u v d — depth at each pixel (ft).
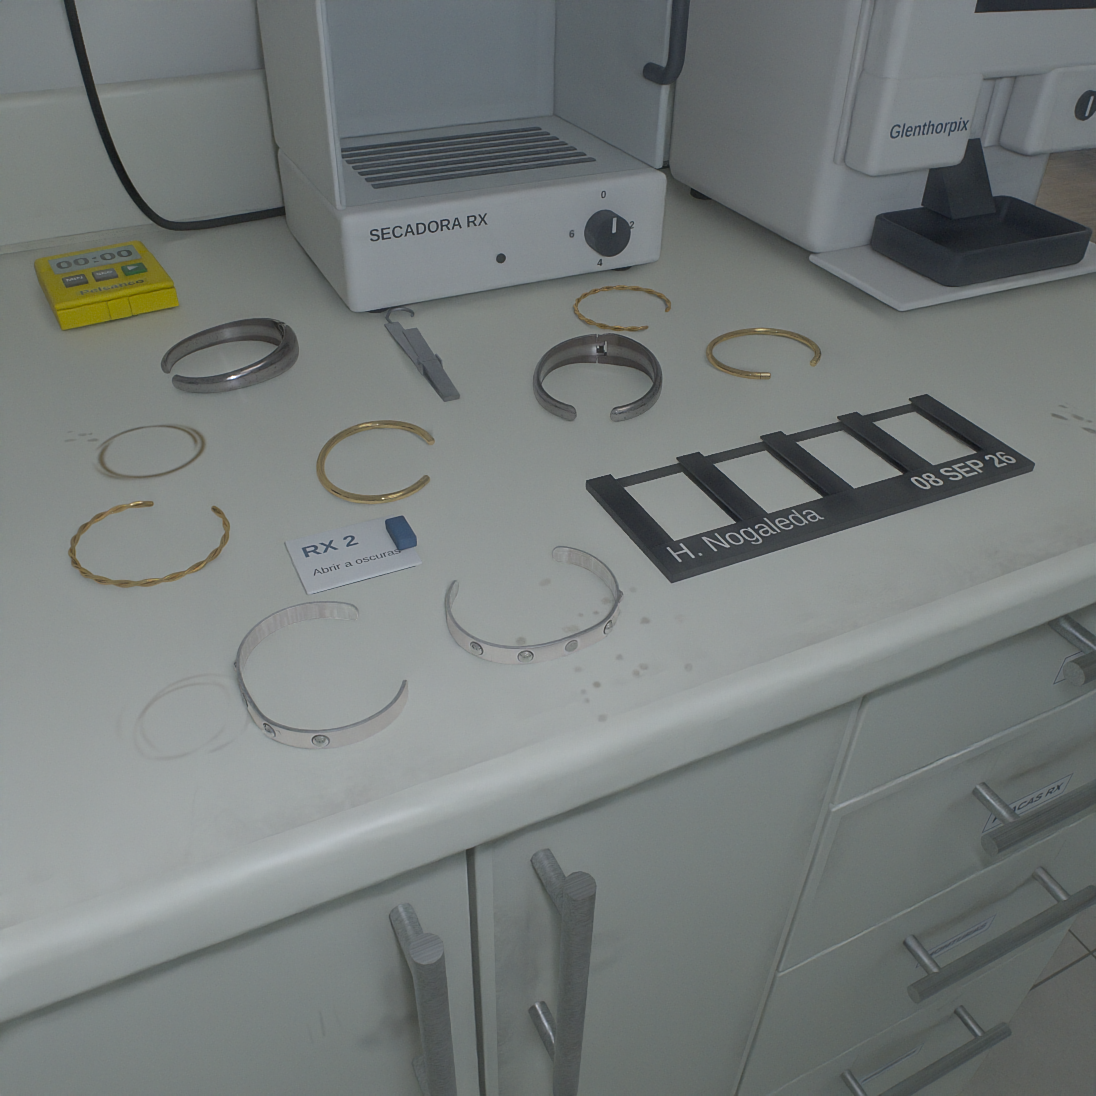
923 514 1.340
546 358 1.615
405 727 1.017
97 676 1.066
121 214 2.159
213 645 1.109
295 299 1.873
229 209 2.256
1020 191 2.139
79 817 0.918
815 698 1.132
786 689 1.094
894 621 1.162
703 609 1.174
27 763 0.968
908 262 1.931
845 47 1.769
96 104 1.946
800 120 1.917
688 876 1.495
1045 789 1.980
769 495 1.369
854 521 1.306
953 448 1.480
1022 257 1.897
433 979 1.096
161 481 1.371
